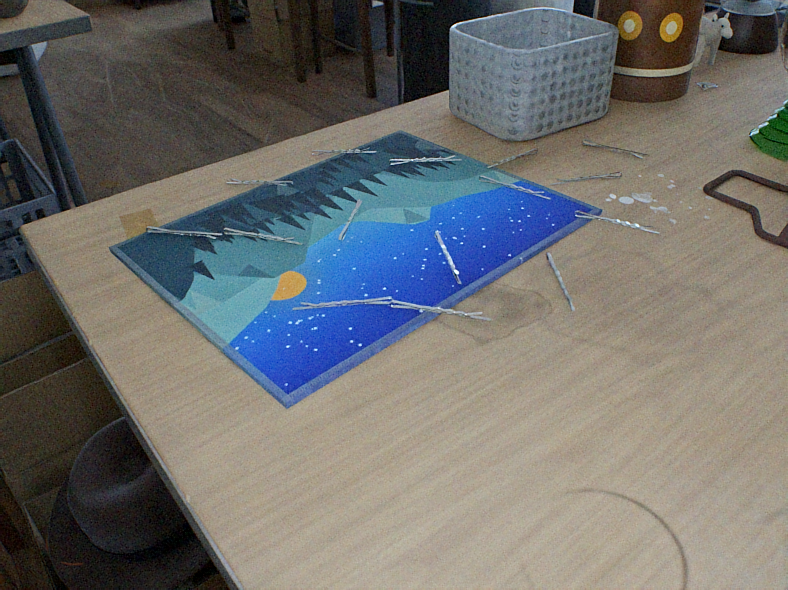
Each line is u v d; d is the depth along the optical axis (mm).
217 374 369
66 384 958
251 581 270
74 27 1051
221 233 481
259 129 2593
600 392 348
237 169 575
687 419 331
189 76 3145
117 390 364
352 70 3120
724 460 310
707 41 733
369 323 393
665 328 387
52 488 997
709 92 687
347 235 473
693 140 593
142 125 2676
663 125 621
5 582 807
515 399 347
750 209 486
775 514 285
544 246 455
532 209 493
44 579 1095
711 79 719
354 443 327
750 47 781
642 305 405
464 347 380
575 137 605
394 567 273
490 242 459
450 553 277
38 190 1956
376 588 266
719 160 560
